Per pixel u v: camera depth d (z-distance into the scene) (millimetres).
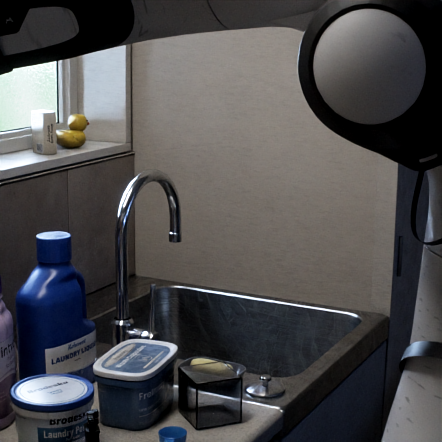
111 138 2172
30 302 1462
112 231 2150
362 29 522
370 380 1907
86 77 2173
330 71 535
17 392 1277
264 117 2024
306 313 2030
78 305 1516
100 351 1741
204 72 2072
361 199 1955
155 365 1417
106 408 1405
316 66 542
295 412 1535
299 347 2049
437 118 531
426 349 601
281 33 1968
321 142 1973
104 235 2122
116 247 1643
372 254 1967
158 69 2126
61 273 1491
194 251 2173
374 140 546
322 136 1970
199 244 2163
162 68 2120
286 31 1962
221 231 2129
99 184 2082
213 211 2129
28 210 1868
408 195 2010
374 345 1895
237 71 2033
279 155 2025
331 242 2006
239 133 2060
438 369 602
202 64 2070
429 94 522
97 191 2078
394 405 641
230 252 2128
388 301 1969
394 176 1910
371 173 1934
